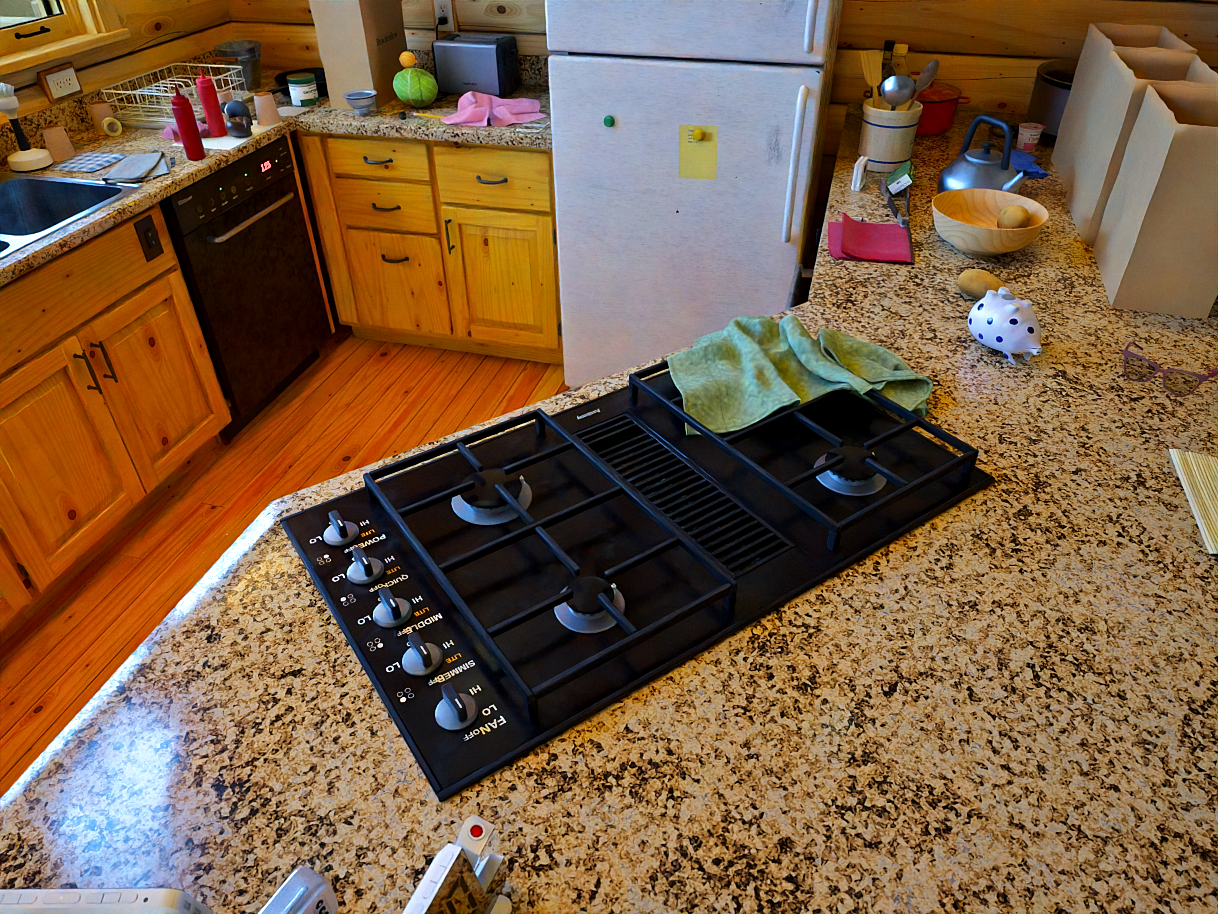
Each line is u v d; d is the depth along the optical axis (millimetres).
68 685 2123
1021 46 2718
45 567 2210
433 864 715
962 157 2160
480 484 1234
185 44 3181
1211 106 1708
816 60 2189
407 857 825
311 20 3302
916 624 1054
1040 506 1229
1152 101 1683
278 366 3012
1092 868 808
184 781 893
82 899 687
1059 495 1248
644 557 1083
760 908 783
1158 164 1575
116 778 896
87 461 2292
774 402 1357
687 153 2419
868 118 2315
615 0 2232
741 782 886
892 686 980
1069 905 780
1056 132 2489
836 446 1337
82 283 2189
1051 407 1432
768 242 2510
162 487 2713
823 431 1296
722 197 2467
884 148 2323
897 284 1808
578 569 1066
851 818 852
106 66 2867
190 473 2810
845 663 1007
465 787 880
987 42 2735
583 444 1350
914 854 822
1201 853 817
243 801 874
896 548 1163
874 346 1509
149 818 860
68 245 2088
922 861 816
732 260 2573
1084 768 892
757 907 784
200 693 983
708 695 974
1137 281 1673
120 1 2877
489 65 2947
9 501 2078
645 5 2220
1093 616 1061
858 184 2242
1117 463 1307
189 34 3214
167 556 2494
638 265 2667
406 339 3463
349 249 3184
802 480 1208
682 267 2631
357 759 912
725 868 813
